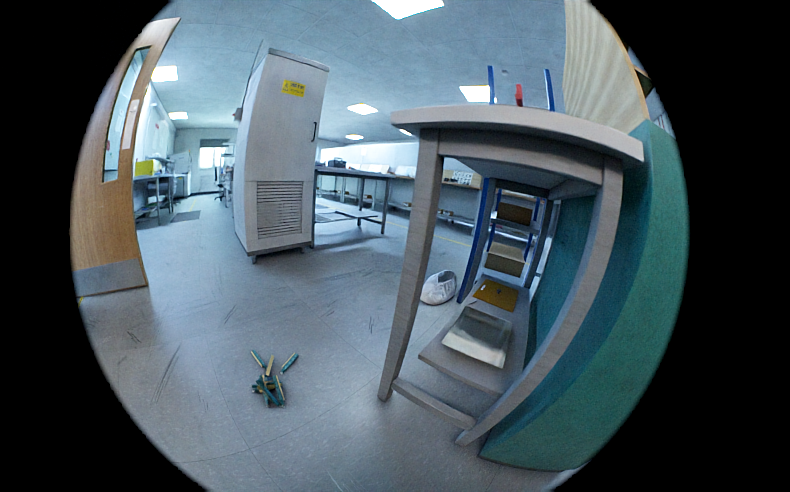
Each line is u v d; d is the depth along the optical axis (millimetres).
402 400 529
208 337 581
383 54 1995
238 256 1439
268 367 548
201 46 918
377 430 402
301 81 1183
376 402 516
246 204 1188
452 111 256
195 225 2007
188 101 2287
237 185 1371
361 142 9250
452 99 3152
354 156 5814
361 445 341
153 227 1569
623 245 139
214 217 2536
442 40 1482
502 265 1243
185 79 1447
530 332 611
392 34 1520
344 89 3296
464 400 508
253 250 1304
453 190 3967
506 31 945
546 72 574
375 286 1345
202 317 676
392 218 3926
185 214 2470
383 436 380
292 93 1174
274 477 151
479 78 2124
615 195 125
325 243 2079
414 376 644
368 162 5464
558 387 179
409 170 4528
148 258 903
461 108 246
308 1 866
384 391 500
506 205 998
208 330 619
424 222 354
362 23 1330
